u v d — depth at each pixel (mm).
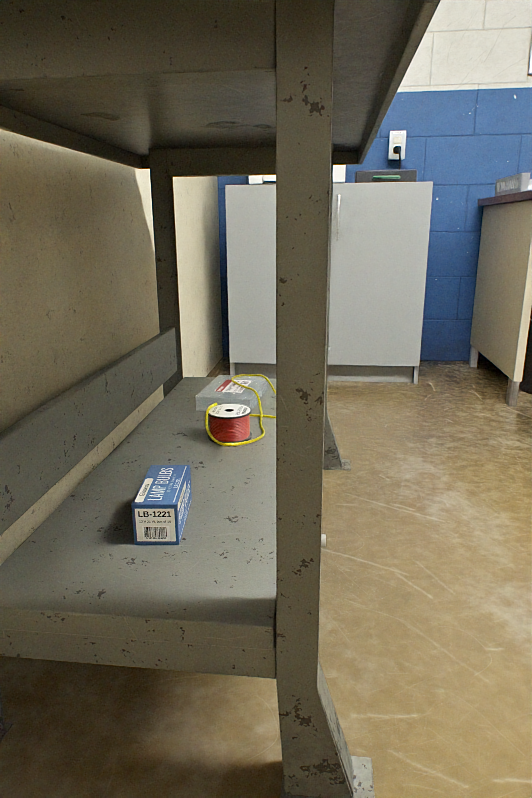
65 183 1180
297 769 665
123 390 1155
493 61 2440
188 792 685
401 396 2253
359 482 1505
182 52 463
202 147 1394
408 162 2594
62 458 896
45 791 688
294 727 647
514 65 2435
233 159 1391
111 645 649
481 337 2520
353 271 2300
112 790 688
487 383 2425
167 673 868
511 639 932
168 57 465
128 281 1562
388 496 1426
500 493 1436
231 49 458
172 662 646
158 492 781
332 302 2346
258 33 453
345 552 1184
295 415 538
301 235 490
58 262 1159
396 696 822
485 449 1717
